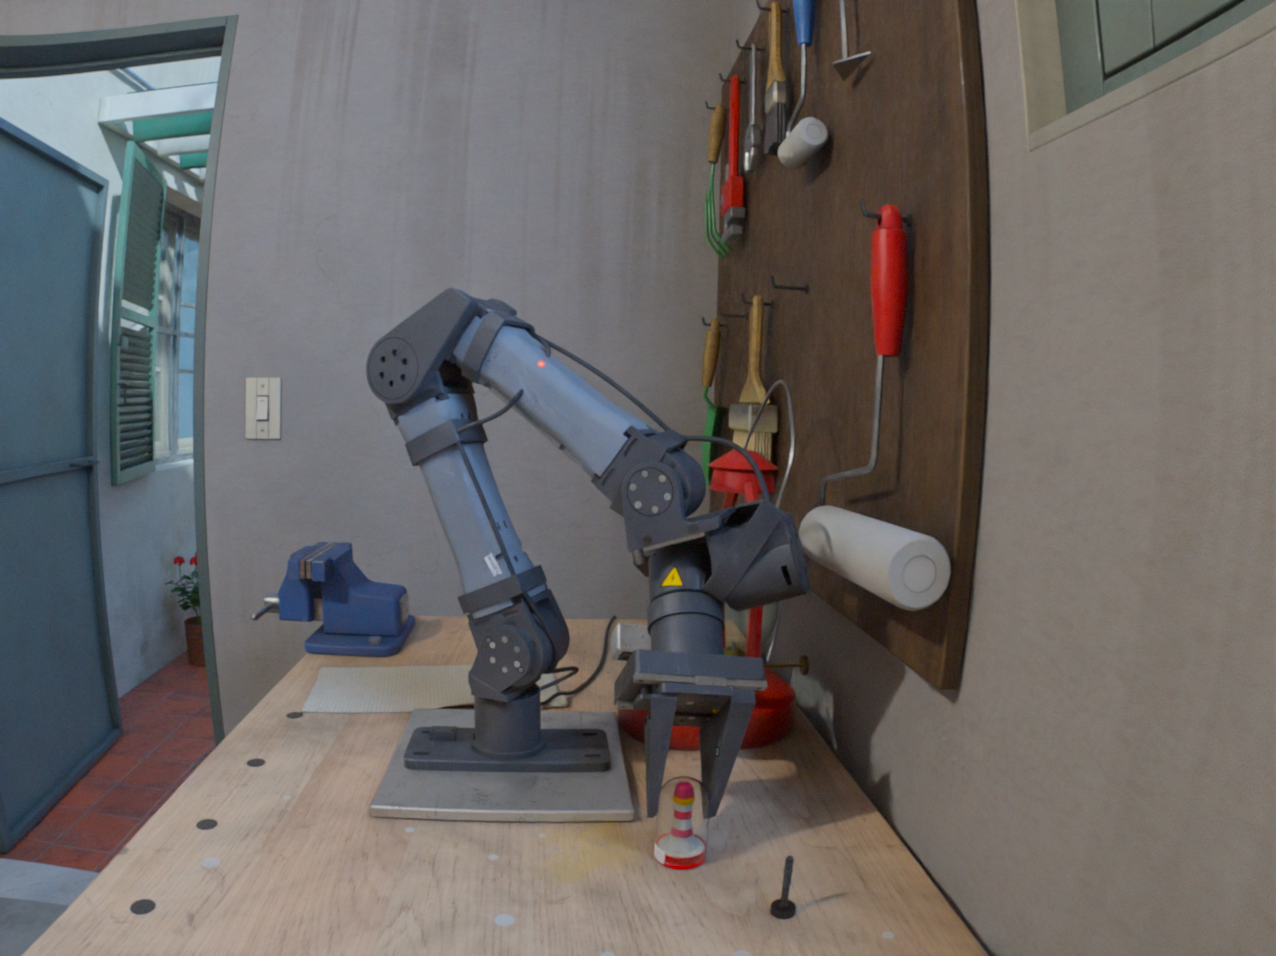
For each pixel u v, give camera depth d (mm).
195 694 2880
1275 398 257
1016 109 447
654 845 573
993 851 467
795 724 818
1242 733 267
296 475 1393
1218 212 282
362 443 1398
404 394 647
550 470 1437
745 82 1153
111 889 429
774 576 573
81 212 2049
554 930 461
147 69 2581
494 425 1417
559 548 1456
